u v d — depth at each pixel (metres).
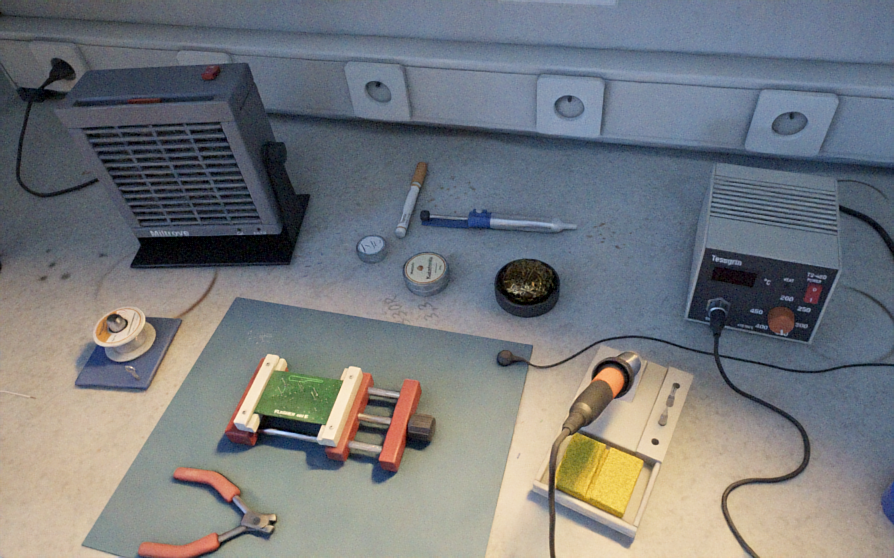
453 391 0.663
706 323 0.688
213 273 0.808
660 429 0.595
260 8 0.905
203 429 0.657
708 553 0.541
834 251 0.619
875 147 0.762
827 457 0.588
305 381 0.643
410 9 0.848
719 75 0.753
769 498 0.567
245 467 0.625
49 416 0.685
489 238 0.810
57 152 1.014
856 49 0.743
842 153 0.782
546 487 0.570
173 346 0.735
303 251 0.821
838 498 0.563
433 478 0.602
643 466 0.588
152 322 0.750
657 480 0.586
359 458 0.622
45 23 0.994
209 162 0.717
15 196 0.947
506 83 0.825
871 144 0.760
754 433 0.609
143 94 0.680
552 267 0.740
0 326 0.777
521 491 0.589
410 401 0.632
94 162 0.724
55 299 0.800
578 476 0.573
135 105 0.666
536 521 0.570
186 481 0.620
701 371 0.658
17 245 0.873
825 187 0.679
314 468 0.619
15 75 1.045
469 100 0.858
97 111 0.672
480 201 0.857
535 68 0.802
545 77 0.796
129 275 0.817
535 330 0.709
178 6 0.938
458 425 0.637
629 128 0.828
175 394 0.689
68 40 0.964
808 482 0.574
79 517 0.607
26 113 0.946
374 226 0.841
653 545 0.549
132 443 0.655
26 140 1.044
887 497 0.547
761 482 0.575
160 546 0.571
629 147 0.908
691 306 0.682
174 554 0.565
